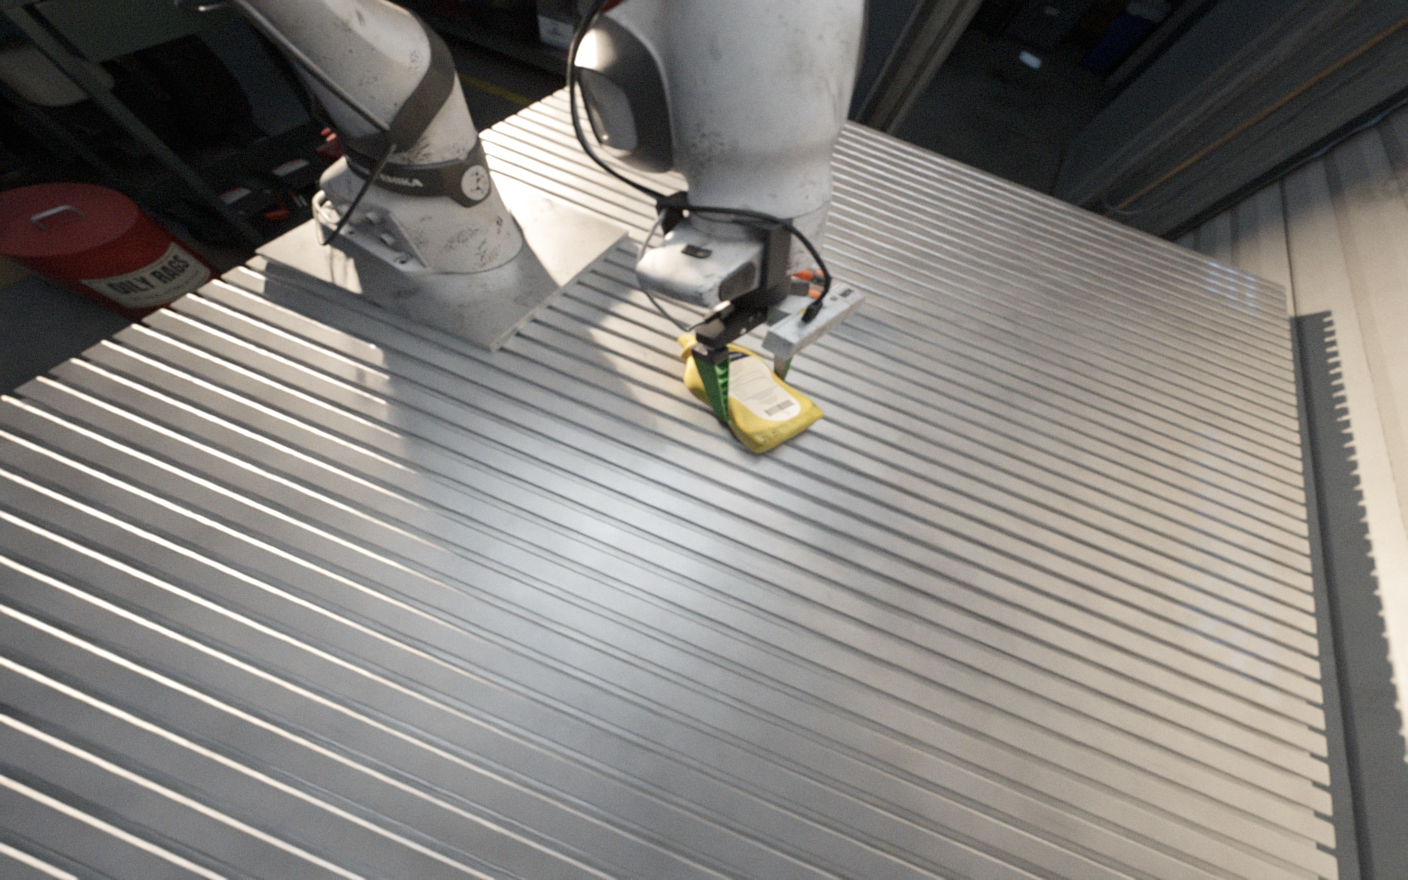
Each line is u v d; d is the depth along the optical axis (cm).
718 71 19.3
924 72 188.3
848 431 52.0
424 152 38.5
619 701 36.8
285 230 140.0
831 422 53.5
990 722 40.4
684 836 33.7
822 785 36.5
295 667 34.6
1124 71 311.0
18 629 33.1
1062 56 330.1
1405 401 64.3
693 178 25.5
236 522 38.5
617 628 39.2
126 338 44.0
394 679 36.1
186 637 34.7
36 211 100.6
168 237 115.0
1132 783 40.0
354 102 32.2
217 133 163.7
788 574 43.6
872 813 36.1
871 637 42.1
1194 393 64.8
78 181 152.5
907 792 37.1
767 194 24.1
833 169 74.8
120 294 113.2
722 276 26.0
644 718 36.6
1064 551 49.3
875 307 62.5
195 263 121.7
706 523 44.6
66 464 38.4
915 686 40.8
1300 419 74.2
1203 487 56.4
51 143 129.9
